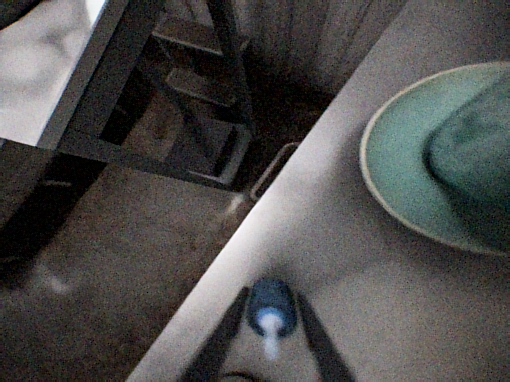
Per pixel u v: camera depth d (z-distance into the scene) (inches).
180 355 4.05
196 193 41.56
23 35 6.42
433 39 4.03
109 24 6.45
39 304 43.88
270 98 41.55
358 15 20.21
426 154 3.58
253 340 3.89
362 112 4.07
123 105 46.45
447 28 4.01
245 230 4.14
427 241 3.65
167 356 4.09
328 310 3.76
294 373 3.72
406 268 3.65
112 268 42.38
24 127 6.00
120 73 7.52
